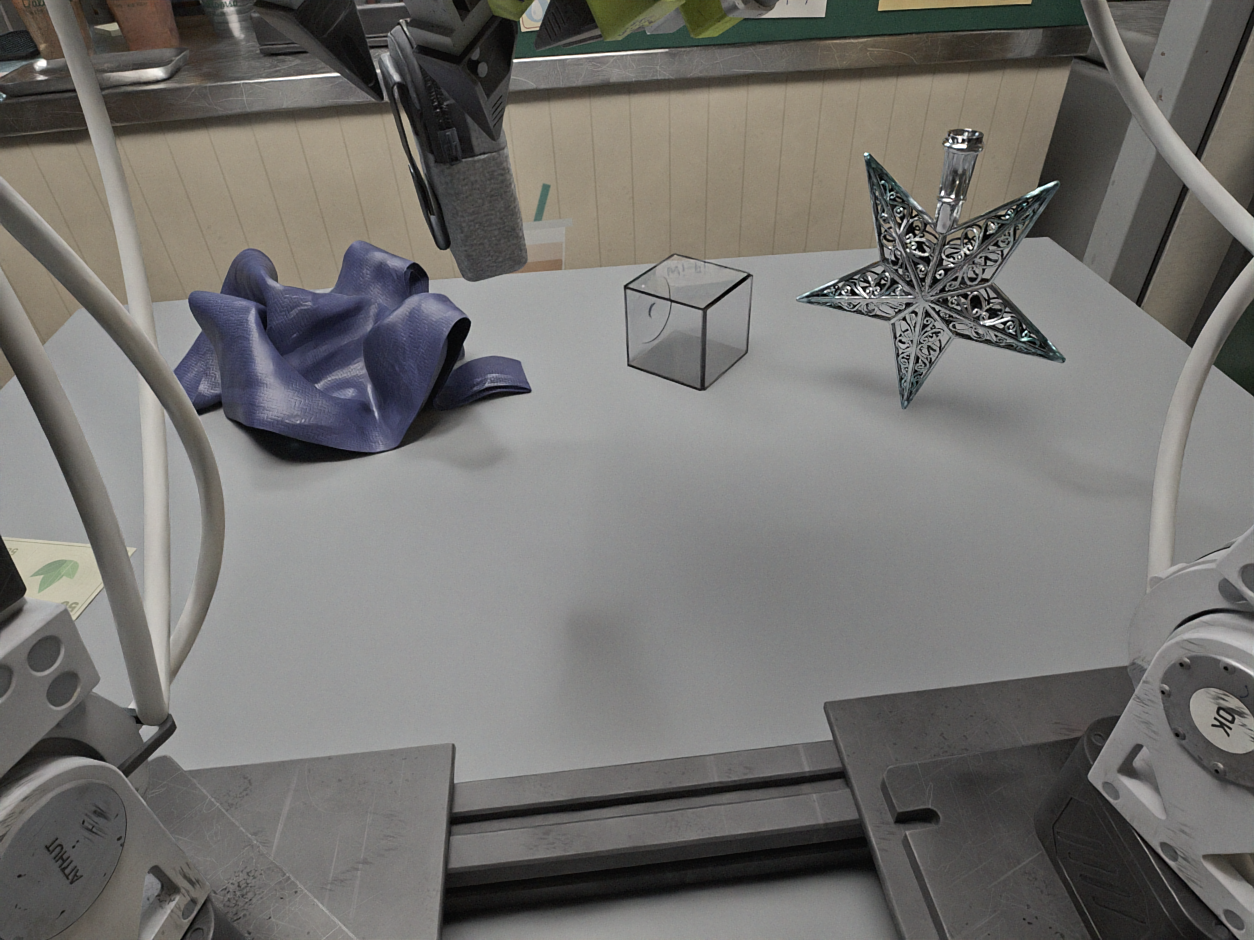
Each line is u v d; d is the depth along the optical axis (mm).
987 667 427
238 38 1050
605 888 335
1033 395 629
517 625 459
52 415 169
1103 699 355
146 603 228
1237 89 868
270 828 319
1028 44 963
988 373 656
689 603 469
